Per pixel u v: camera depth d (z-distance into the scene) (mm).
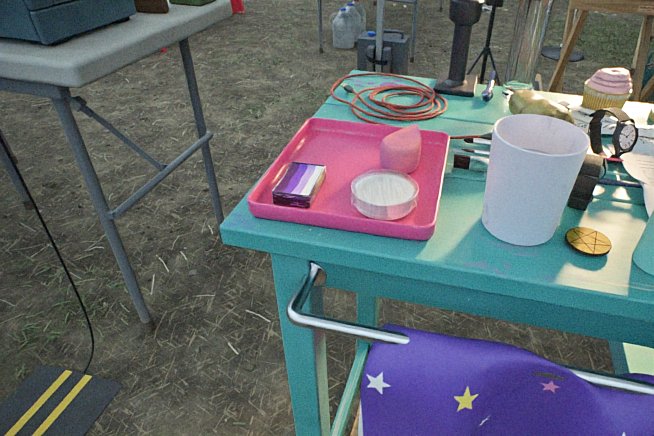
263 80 2761
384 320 1304
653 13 1342
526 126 410
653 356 737
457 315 1328
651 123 627
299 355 553
